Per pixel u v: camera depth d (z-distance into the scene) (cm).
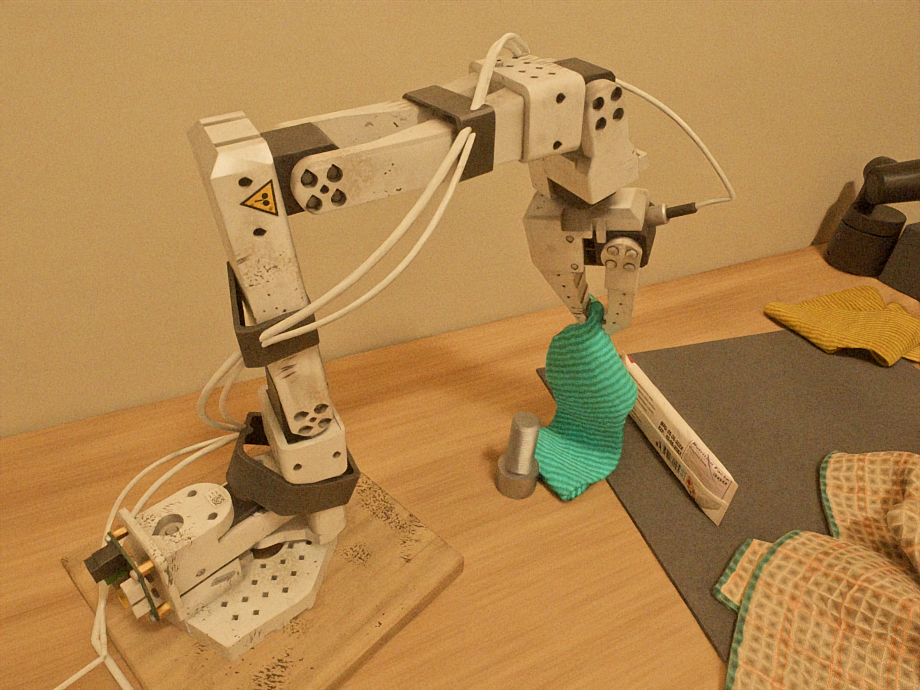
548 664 35.3
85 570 36.6
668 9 52.6
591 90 27.6
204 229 45.3
